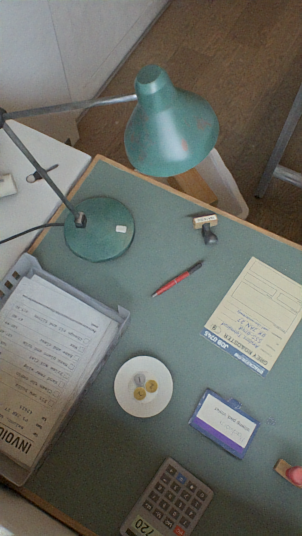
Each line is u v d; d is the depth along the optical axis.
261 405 0.791
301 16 2.234
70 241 0.907
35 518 0.687
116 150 1.922
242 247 0.914
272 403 0.792
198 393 0.800
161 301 0.870
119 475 0.750
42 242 0.927
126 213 0.931
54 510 0.732
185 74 2.087
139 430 0.777
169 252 0.913
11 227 0.942
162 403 0.777
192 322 0.852
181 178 1.509
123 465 0.756
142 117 0.551
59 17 1.523
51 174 0.994
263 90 2.041
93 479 0.748
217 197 1.584
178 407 0.791
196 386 0.805
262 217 1.778
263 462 0.754
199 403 0.780
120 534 0.716
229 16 2.240
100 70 1.965
